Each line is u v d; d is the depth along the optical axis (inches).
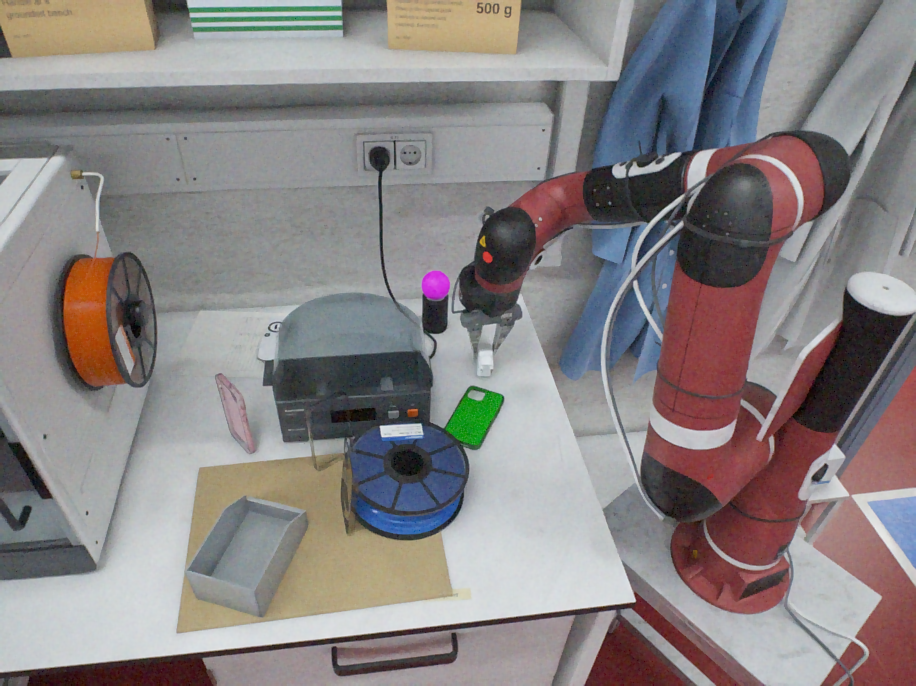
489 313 45.28
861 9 47.74
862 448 95.13
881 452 94.65
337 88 46.48
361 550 39.61
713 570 44.32
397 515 38.86
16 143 42.88
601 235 54.31
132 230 51.41
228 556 38.76
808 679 40.50
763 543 41.06
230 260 54.43
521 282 42.42
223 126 44.29
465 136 47.09
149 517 40.97
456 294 60.01
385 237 55.05
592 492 43.72
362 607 36.87
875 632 73.74
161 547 39.41
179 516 41.12
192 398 48.95
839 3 47.24
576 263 59.57
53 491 33.24
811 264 56.38
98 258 36.76
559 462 45.58
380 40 36.98
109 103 44.93
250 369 51.52
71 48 33.40
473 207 54.33
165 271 54.24
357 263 56.35
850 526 84.68
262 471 43.84
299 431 45.18
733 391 30.40
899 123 52.14
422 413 45.69
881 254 57.77
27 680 62.59
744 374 30.29
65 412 34.87
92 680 66.83
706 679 63.92
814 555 47.32
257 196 51.03
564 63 35.03
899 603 76.55
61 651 34.43
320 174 47.47
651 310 60.70
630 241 53.74
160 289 55.31
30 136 42.87
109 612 36.19
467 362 53.12
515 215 39.36
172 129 43.93
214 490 42.52
